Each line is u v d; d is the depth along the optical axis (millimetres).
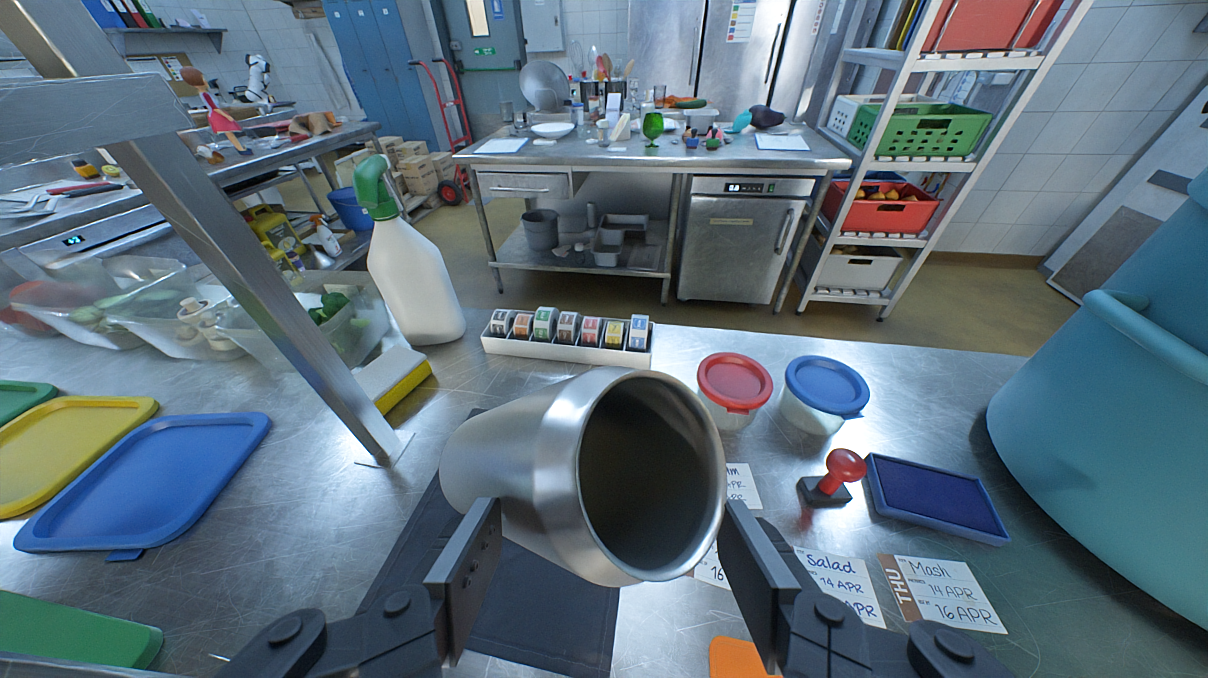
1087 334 313
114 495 391
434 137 4638
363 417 372
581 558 91
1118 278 307
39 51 169
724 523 108
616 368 118
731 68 3393
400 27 3918
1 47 191
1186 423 246
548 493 92
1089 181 1959
